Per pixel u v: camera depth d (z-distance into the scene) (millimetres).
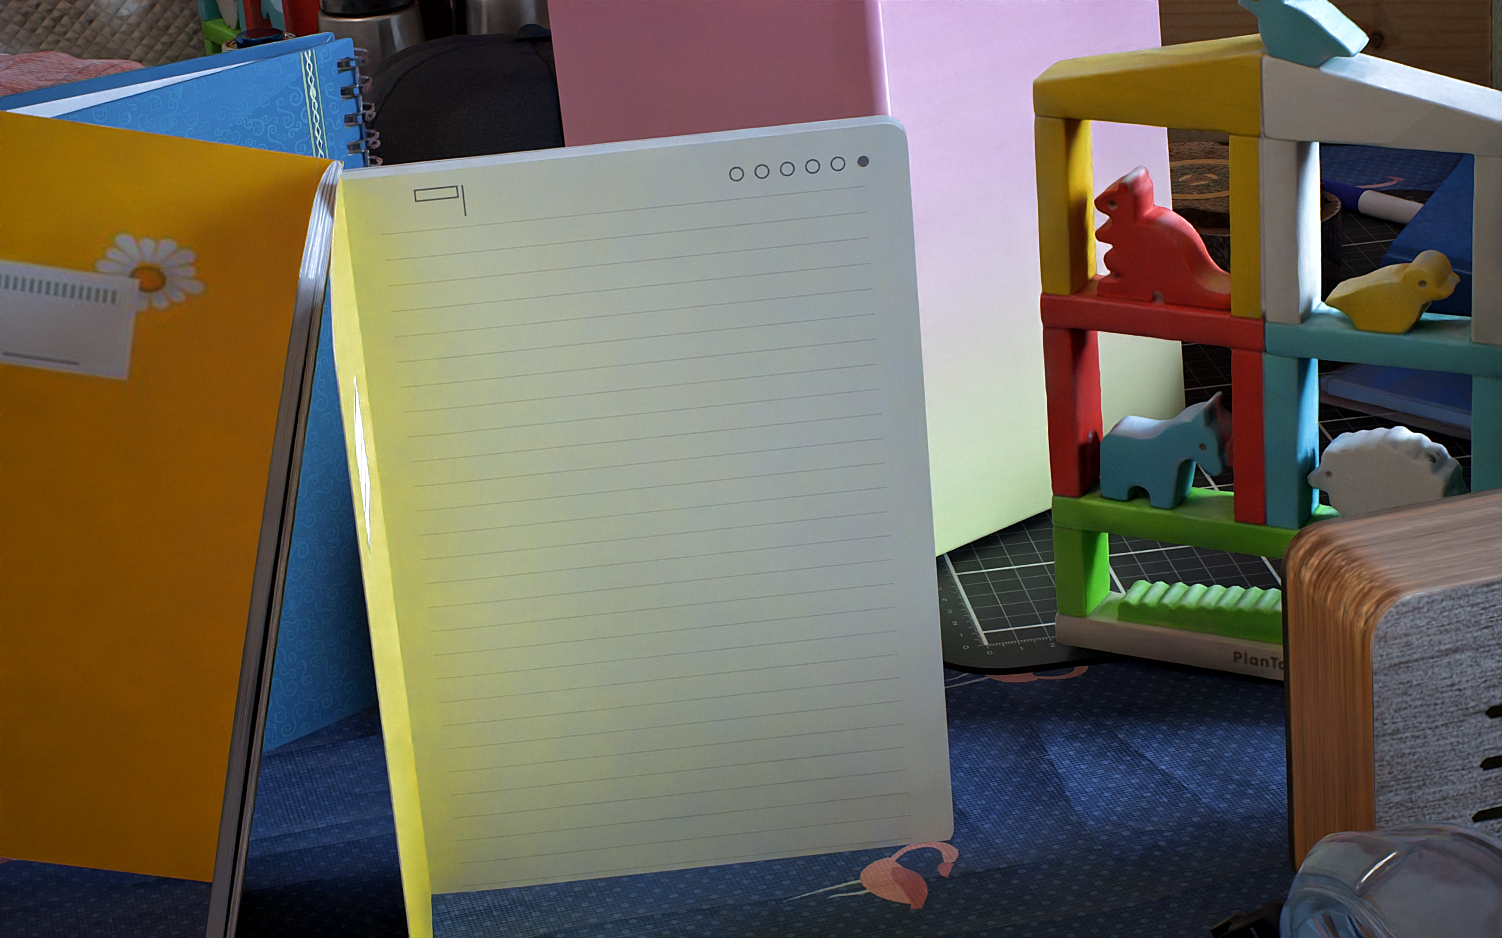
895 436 944
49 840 993
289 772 1066
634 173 913
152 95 1003
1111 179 1190
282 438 817
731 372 934
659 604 956
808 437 942
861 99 1115
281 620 1074
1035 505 1195
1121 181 1022
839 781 979
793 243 923
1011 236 1164
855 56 1110
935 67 1127
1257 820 983
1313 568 888
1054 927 935
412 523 943
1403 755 868
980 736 1049
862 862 979
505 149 1355
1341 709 881
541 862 981
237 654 983
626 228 918
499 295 922
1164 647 1076
